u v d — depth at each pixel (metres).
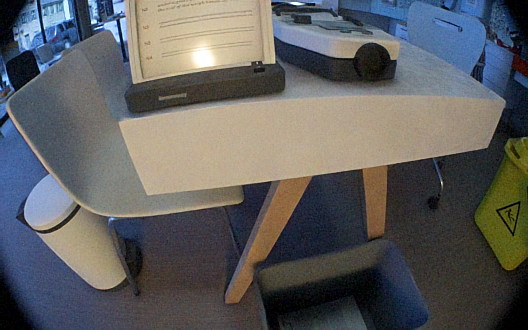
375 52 0.256
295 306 0.756
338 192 1.171
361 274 0.721
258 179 0.305
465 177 1.200
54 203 0.545
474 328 0.551
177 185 0.291
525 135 1.509
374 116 0.273
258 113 0.250
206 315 0.734
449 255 0.837
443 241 0.897
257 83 0.242
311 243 0.962
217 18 0.237
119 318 0.682
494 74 1.493
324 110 0.259
